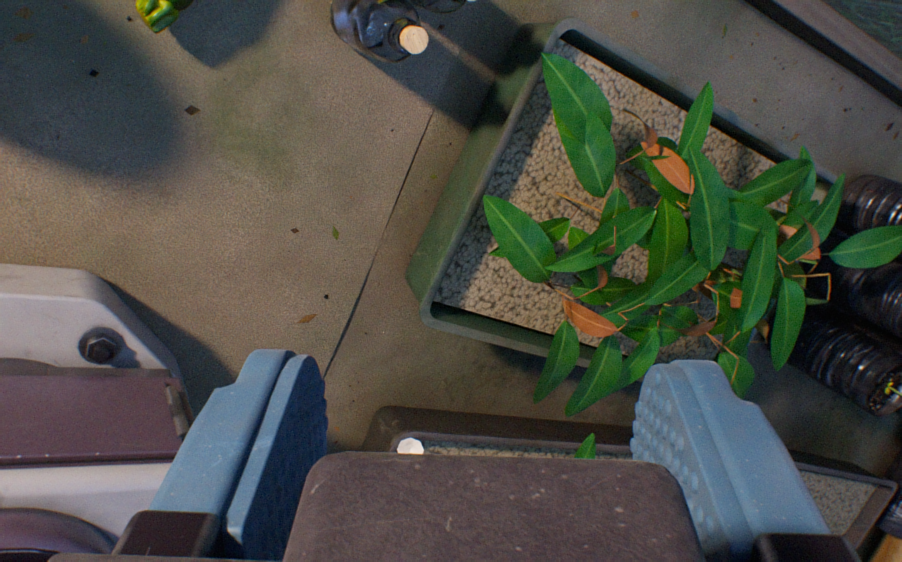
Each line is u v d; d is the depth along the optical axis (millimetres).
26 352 482
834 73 763
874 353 787
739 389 707
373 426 677
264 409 120
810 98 764
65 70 473
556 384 627
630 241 579
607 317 603
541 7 596
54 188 499
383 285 638
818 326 838
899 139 859
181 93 508
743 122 650
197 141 526
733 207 585
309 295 611
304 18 522
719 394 121
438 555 56
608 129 539
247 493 103
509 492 62
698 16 663
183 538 94
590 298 613
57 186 499
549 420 779
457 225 570
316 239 593
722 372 128
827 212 636
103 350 489
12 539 360
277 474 112
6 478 378
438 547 57
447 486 63
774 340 656
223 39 506
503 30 591
